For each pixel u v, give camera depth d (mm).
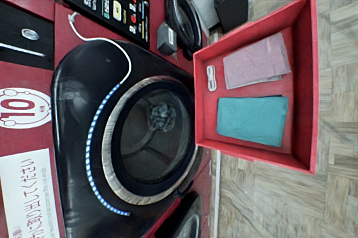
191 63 738
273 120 281
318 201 621
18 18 164
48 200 190
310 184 650
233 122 372
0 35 150
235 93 391
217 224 1136
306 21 200
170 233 450
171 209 541
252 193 929
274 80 293
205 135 506
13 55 162
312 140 193
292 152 272
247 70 325
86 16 247
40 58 188
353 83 515
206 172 1027
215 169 1144
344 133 544
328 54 575
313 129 191
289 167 220
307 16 195
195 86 430
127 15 323
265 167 853
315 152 190
